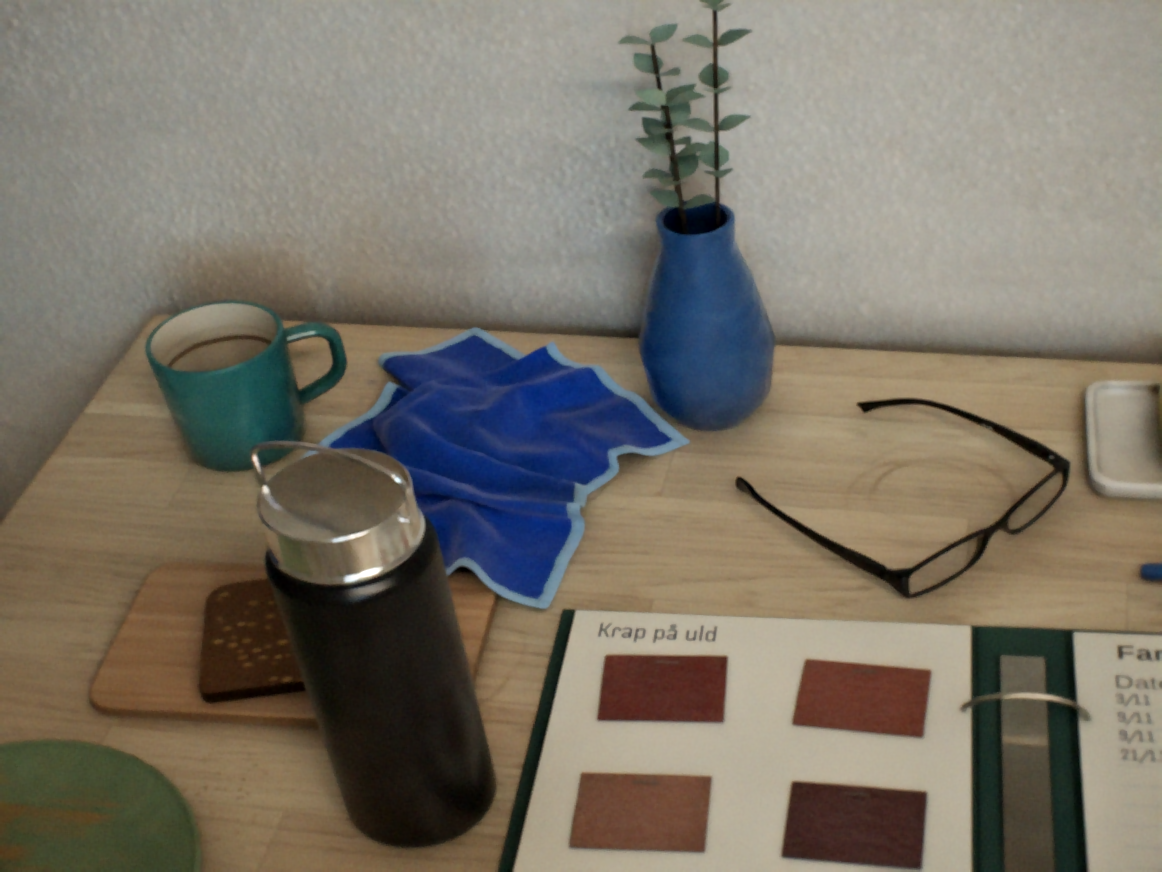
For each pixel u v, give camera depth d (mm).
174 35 1163
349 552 763
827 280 1184
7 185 1282
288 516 772
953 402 1143
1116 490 1049
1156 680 932
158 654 1016
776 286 1197
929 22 1044
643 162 1152
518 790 921
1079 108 1060
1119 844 853
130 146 1233
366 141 1188
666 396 1120
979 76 1060
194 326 1162
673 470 1116
